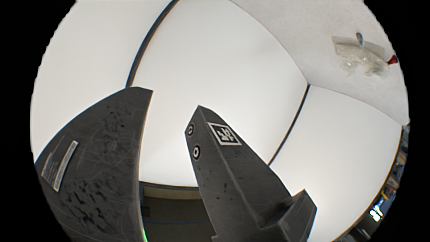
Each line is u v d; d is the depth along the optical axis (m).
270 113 0.618
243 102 0.512
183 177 0.557
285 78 0.561
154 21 0.215
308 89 0.686
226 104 0.482
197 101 0.427
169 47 0.300
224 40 0.359
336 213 0.241
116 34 0.098
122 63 0.190
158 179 0.498
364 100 0.250
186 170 0.544
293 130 0.759
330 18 0.102
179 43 0.307
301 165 0.622
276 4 0.201
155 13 0.180
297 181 0.602
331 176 0.401
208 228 1.410
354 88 0.281
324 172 0.455
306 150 0.624
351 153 0.320
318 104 0.604
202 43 0.337
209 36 0.333
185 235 1.114
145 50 0.269
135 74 0.288
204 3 0.252
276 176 0.050
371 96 0.171
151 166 0.453
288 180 0.666
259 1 0.222
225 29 0.338
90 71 0.081
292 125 0.759
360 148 0.265
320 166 0.495
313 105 0.641
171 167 0.500
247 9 0.299
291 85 0.606
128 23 0.109
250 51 0.418
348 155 0.337
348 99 0.383
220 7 0.280
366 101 0.235
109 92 0.182
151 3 0.120
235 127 0.553
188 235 1.134
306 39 0.298
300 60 0.488
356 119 0.321
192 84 0.392
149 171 0.458
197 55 0.352
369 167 0.164
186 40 0.311
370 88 0.152
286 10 0.206
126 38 0.142
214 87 0.430
